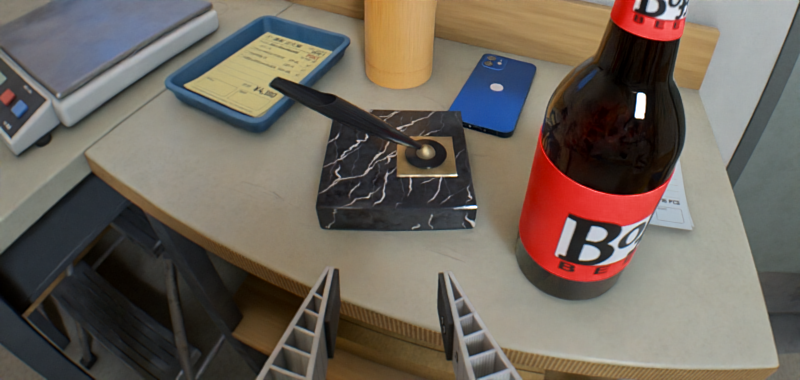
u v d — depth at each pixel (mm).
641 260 303
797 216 828
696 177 402
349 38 501
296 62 455
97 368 457
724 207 364
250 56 444
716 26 559
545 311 254
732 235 332
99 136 279
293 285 240
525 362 231
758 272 911
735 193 822
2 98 222
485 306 251
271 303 471
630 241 239
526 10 557
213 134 336
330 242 272
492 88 488
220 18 525
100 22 367
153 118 326
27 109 231
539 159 246
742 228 340
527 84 507
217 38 479
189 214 252
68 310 407
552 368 230
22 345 142
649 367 219
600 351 228
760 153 777
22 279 183
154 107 340
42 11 345
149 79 373
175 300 458
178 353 443
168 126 325
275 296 484
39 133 233
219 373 613
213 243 244
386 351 413
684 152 438
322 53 483
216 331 708
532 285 272
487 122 430
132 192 251
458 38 586
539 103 488
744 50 565
